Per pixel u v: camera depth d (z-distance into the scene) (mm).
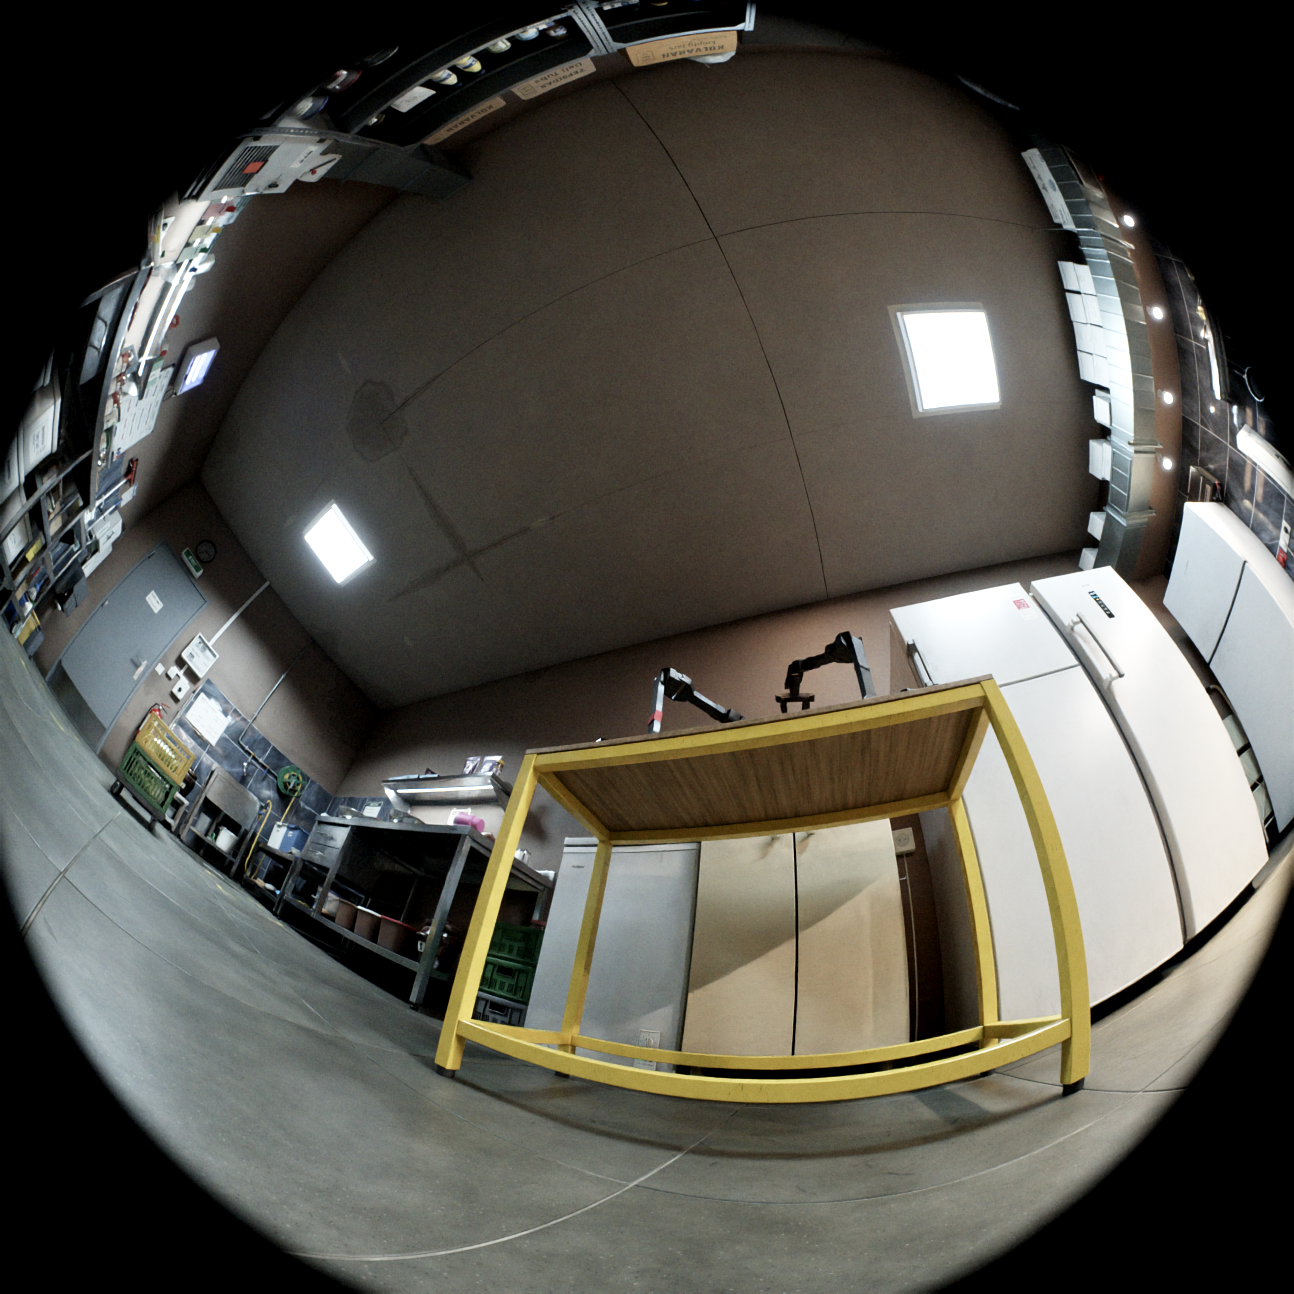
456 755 3405
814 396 1931
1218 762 382
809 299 1523
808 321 1619
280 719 3422
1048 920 608
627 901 1291
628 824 1253
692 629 3277
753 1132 414
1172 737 595
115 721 1501
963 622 1391
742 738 832
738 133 777
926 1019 988
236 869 2471
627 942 1181
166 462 1569
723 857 1247
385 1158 140
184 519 2289
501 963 1433
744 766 955
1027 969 560
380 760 3949
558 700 3348
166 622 2165
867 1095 307
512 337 1856
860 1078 331
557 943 1257
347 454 2406
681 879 1279
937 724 775
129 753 964
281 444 2283
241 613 3071
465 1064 626
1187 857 362
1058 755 871
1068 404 1357
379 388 2049
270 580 3395
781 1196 176
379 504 2725
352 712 4376
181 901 522
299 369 1836
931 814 1351
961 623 1393
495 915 762
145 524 1799
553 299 1684
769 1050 768
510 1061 804
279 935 1189
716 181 1069
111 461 745
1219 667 653
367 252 1279
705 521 2626
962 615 1416
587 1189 198
